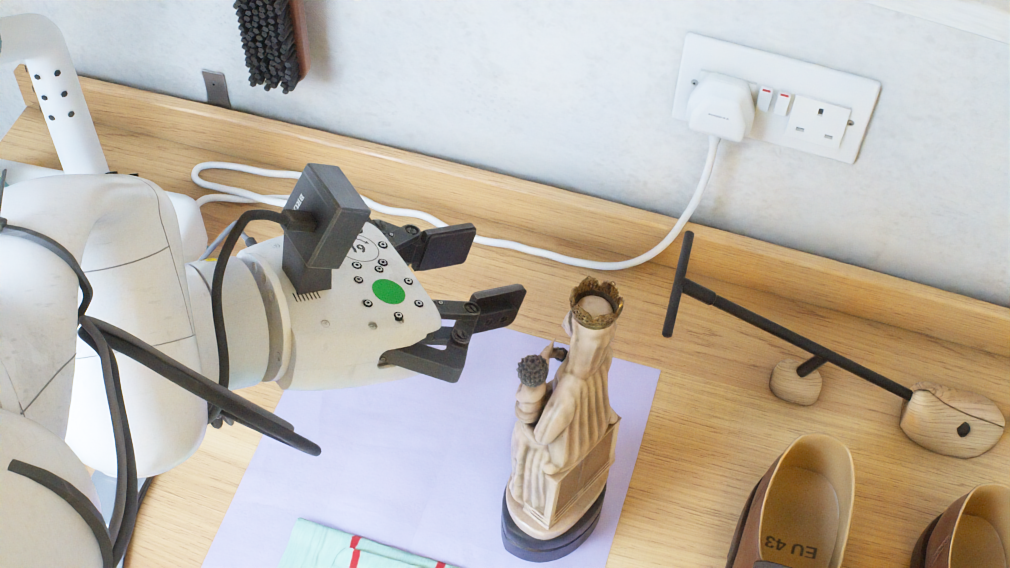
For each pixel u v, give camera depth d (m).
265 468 0.845
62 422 0.380
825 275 0.910
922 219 0.867
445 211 1.000
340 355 0.638
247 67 0.902
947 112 0.777
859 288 0.908
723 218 0.943
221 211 0.997
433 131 0.972
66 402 0.384
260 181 1.018
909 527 0.821
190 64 1.000
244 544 0.808
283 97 0.997
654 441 0.866
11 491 0.245
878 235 0.898
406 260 0.744
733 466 0.854
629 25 0.815
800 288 0.932
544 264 0.966
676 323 0.932
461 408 0.881
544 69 0.876
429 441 0.861
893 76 0.770
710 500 0.836
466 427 0.871
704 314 0.938
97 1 0.969
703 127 0.825
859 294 0.914
